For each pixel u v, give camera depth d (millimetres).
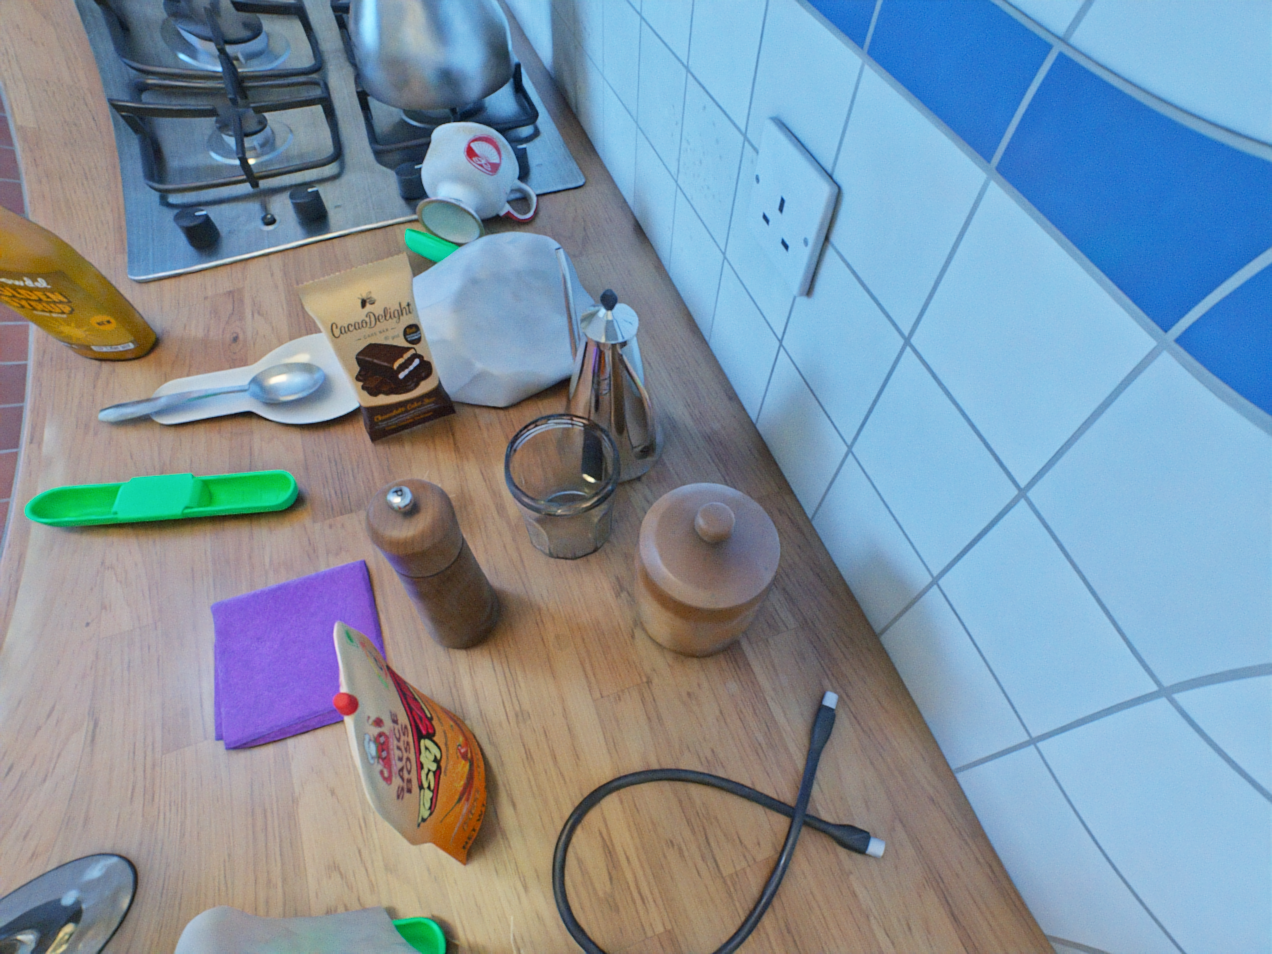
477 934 399
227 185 742
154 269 679
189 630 488
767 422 587
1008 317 304
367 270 450
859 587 517
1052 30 245
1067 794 354
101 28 884
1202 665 260
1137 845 320
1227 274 213
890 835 440
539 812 438
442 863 419
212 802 428
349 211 739
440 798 351
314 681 467
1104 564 291
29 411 584
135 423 583
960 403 353
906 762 466
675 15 518
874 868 429
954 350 345
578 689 481
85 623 487
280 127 819
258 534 533
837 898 419
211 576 511
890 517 448
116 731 449
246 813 426
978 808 443
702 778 447
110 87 831
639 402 522
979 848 437
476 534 542
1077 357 274
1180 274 224
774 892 413
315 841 420
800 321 484
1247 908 289
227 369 620
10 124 2233
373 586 515
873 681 495
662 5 534
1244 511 229
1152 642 277
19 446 1619
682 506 440
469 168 664
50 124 790
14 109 792
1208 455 233
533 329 627
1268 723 249
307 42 938
